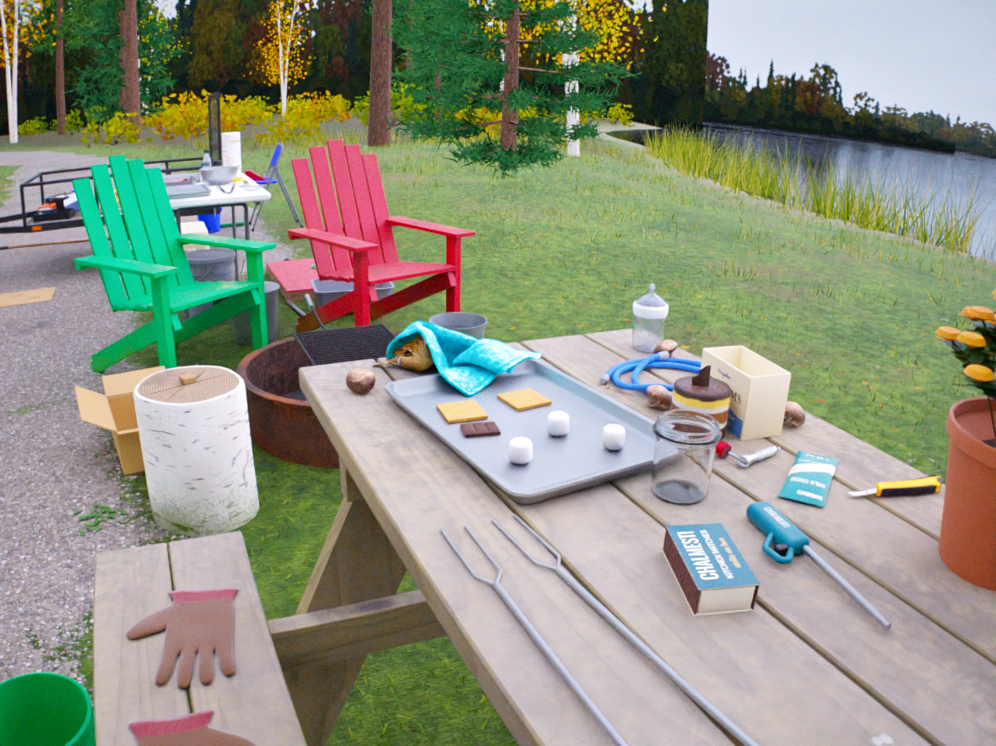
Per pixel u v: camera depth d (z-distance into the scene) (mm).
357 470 1008
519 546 825
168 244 3470
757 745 536
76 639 1657
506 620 710
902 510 902
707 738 562
